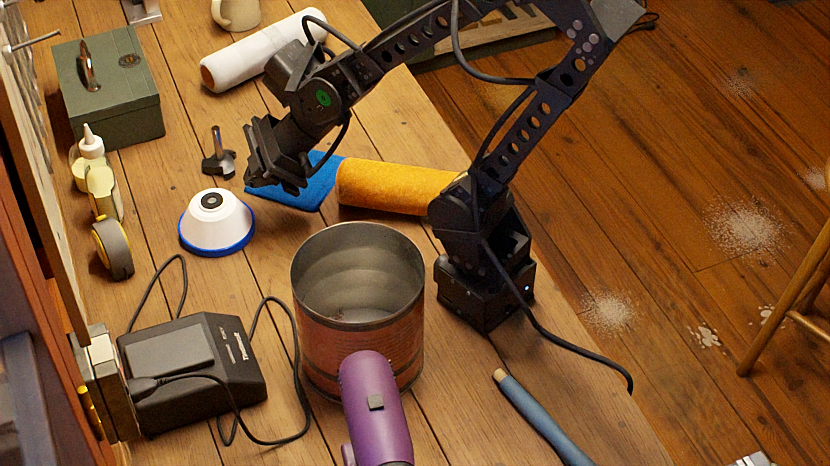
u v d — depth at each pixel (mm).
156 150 1606
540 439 1247
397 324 1188
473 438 1249
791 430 2306
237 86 1715
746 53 3297
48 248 864
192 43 1800
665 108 3095
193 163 1585
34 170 831
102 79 1592
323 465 1222
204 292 1407
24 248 707
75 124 1541
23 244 708
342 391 1047
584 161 2930
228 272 1432
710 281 2620
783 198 2831
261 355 1334
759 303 2569
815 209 2802
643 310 2556
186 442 1242
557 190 2848
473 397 1290
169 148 1609
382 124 1646
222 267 1438
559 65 1061
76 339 1023
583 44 987
